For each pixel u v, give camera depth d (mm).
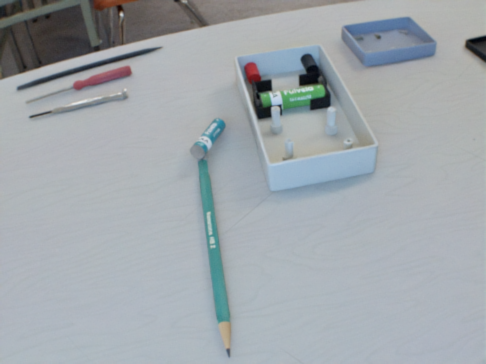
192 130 387
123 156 373
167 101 416
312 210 323
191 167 359
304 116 385
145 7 2545
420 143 358
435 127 369
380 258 293
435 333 256
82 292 292
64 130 403
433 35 464
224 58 455
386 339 257
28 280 300
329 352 255
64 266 307
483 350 244
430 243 297
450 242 296
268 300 281
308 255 300
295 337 263
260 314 275
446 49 445
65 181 360
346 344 257
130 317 279
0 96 453
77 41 2364
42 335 272
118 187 351
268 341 263
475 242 294
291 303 278
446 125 370
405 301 272
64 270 304
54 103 432
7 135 407
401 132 368
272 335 265
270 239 310
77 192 351
